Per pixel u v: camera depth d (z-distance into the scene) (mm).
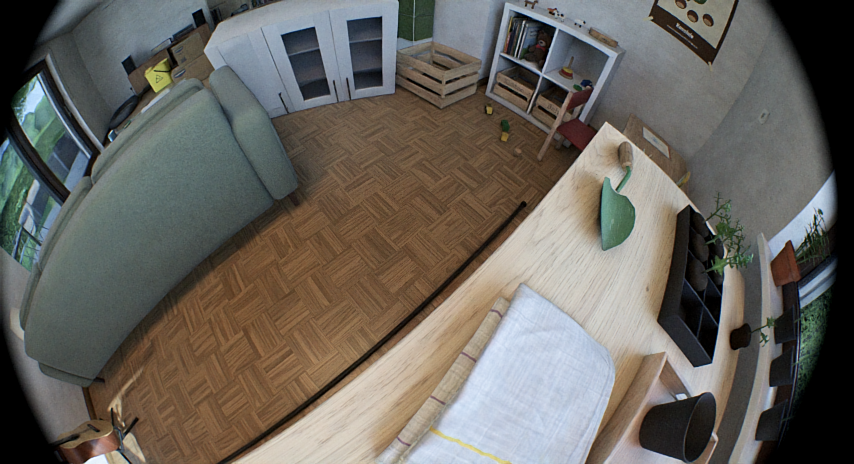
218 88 829
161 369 732
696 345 181
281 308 967
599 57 1190
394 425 196
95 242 394
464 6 1342
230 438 649
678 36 620
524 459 154
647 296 257
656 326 234
